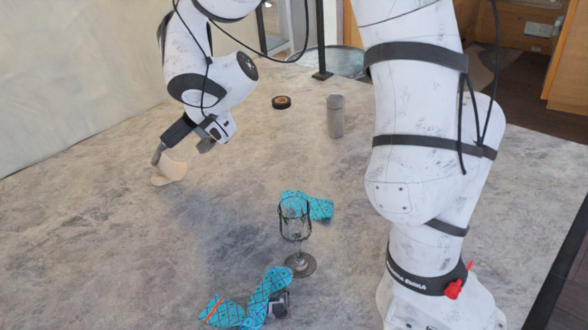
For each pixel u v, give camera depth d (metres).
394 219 0.498
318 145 1.188
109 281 0.848
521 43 3.335
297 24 3.425
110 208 1.032
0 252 0.937
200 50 0.780
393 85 0.481
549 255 0.820
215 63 0.778
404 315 0.689
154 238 0.937
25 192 1.111
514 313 0.726
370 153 1.139
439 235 0.586
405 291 0.666
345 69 1.752
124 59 1.313
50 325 0.775
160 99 1.466
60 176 1.158
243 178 1.090
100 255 0.908
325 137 1.219
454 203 0.591
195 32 0.794
